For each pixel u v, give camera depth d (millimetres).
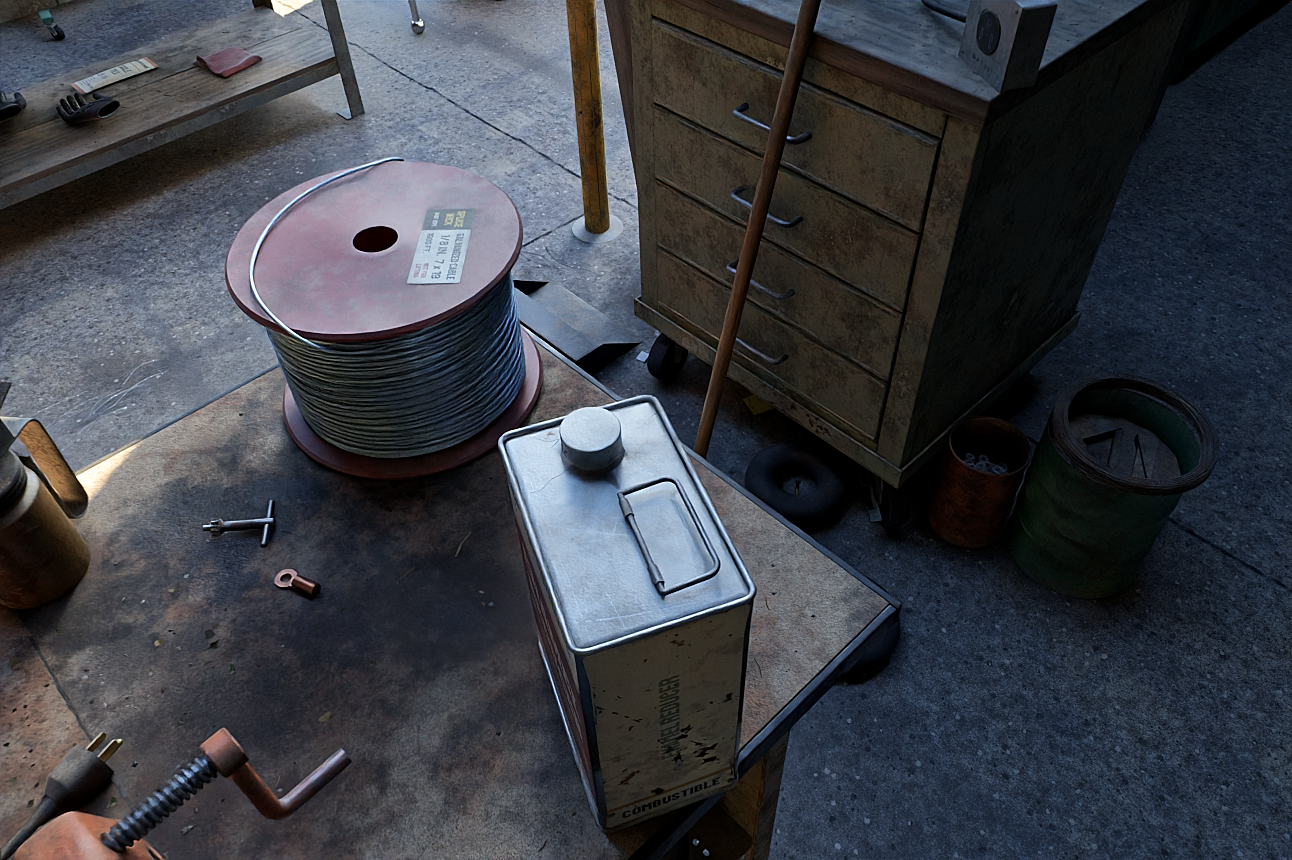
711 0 1628
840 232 1698
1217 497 2114
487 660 782
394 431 892
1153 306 2553
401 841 686
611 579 544
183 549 867
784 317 1929
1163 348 2442
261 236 875
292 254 864
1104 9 1531
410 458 922
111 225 2937
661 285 2195
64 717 758
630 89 2373
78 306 2675
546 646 718
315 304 815
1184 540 2039
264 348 2534
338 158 3163
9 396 2436
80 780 694
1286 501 2102
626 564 550
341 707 757
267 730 745
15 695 772
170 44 3272
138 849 539
